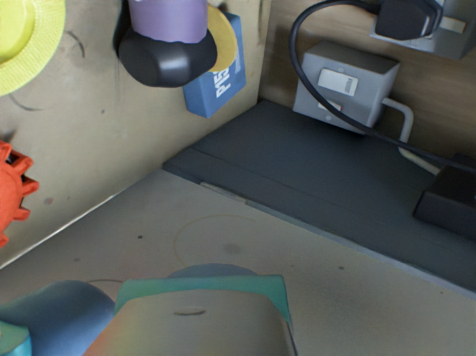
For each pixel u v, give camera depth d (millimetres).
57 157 480
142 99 535
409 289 498
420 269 519
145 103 542
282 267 508
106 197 567
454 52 542
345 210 577
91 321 102
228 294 50
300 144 664
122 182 577
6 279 475
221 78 576
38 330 95
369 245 539
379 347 448
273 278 58
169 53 439
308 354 439
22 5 374
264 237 537
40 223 505
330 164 637
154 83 458
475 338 462
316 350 442
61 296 102
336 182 612
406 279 507
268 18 650
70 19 418
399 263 526
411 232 558
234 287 56
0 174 390
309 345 445
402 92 640
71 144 486
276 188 597
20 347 90
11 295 463
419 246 543
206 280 58
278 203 578
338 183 611
